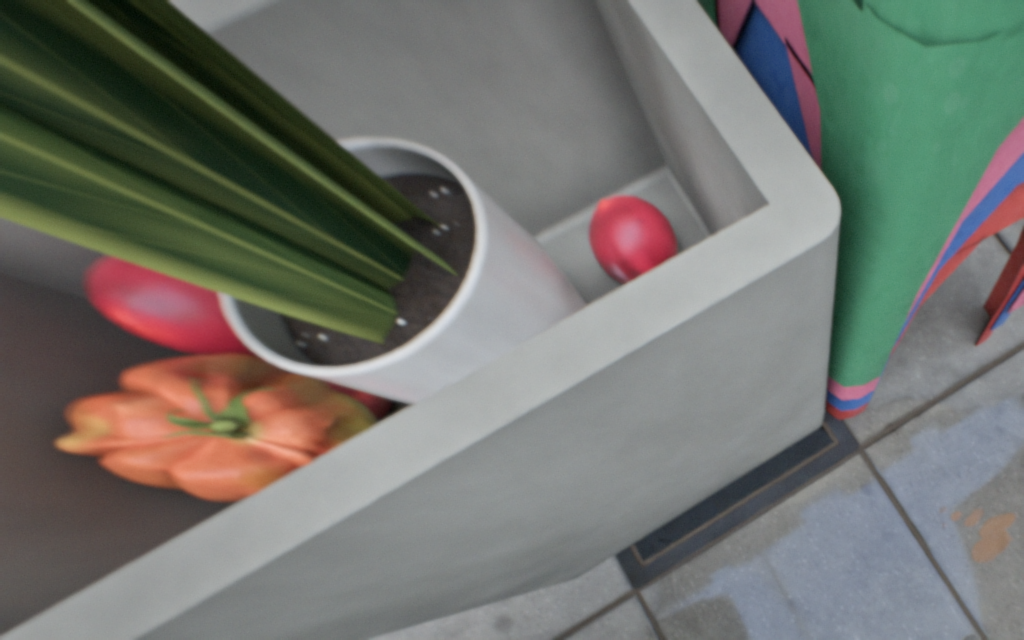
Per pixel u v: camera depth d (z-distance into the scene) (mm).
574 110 267
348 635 230
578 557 383
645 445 230
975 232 251
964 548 482
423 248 179
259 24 176
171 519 200
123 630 130
